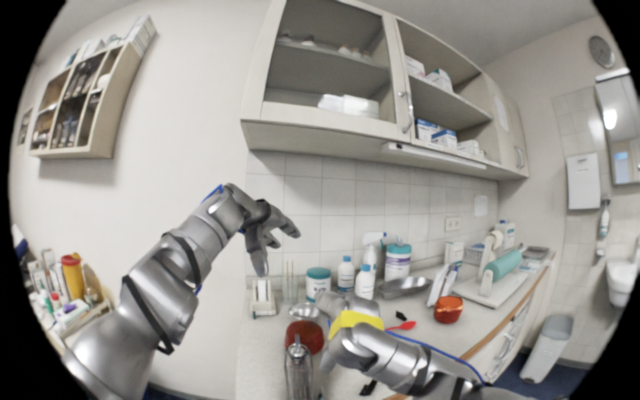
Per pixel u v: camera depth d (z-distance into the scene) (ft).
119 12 1.311
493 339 1.163
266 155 2.421
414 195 3.106
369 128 1.729
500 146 2.631
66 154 0.965
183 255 0.481
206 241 0.587
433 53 2.663
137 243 1.766
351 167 2.774
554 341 0.994
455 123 3.197
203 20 2.158
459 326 1.262
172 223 1.991
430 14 3.039
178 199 2.043
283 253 2.405
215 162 2.233
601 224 0.976
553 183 2.544
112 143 1.609
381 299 2.072
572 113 1.772
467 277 2.371
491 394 0.183
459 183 3.539
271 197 2.410
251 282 2.212
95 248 1.414
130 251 1.705
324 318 1.676
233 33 2.341
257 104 1.433
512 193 3.753
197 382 1.683
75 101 0.972
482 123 2.942
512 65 3.240
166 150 2.011
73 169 1.268
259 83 1.444
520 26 2.085
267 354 1.062
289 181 2.494
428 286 2.168
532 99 2.902
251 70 1.425
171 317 0.322
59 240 0.930
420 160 2.623
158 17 1.817
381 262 2.837
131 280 0.283
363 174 2.826
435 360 0.450
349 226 2.708
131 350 0.167
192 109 2.145
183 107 2.100
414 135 1.899
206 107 2.212
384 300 2.041
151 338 0.259
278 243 1.442
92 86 1.052
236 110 2.346
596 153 1.140
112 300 1.403
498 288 1.649
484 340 0.948
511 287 1.552
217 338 1.996
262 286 1.872
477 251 2.906
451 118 3.019
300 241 2.485
